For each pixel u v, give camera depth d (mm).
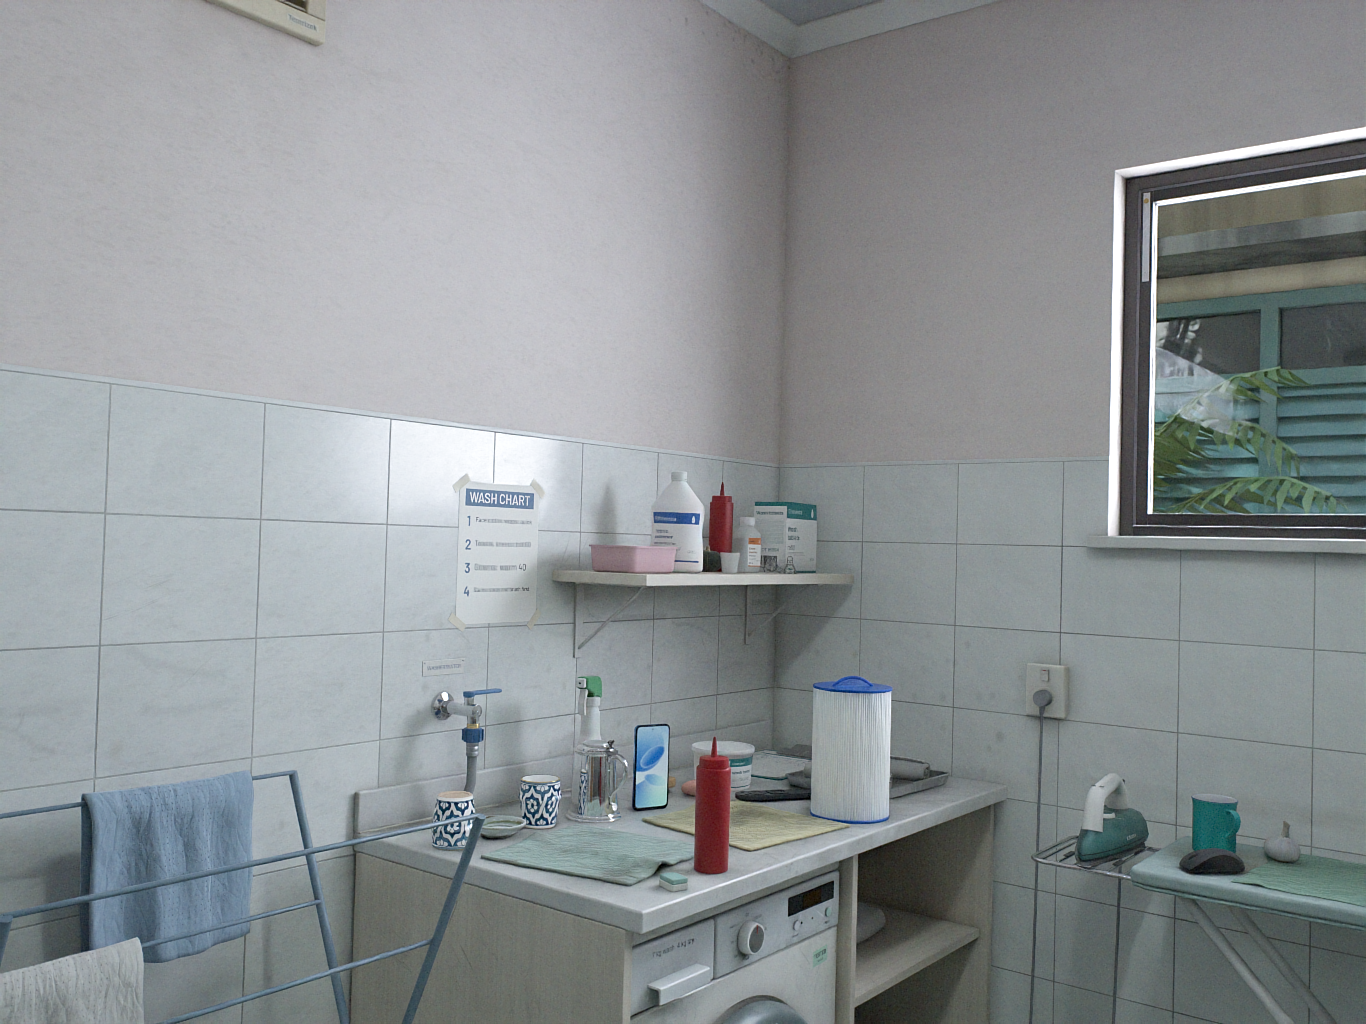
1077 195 2633
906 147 2900
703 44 2827
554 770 2420
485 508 2287
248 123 1890
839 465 2980
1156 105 2535
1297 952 2306
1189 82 2495
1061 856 2598
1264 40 2407
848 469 2964
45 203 1647
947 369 2811
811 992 2102
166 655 1786
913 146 2889
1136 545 2490
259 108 1905
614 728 2586
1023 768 2658
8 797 1612
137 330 1750
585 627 2512
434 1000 1906
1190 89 2493
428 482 2178
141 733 1757
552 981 1749
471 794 1985
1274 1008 2031
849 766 2222
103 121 1709
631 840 2032
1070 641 2604
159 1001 1780
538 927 1771
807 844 2054
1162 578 2489
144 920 1647
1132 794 2510
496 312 2310
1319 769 2295
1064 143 2656
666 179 2720
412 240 2148
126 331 1737
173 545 1794
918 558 2837
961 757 2750
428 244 2177
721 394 2891
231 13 1866
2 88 1602
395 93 2117
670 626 2738
